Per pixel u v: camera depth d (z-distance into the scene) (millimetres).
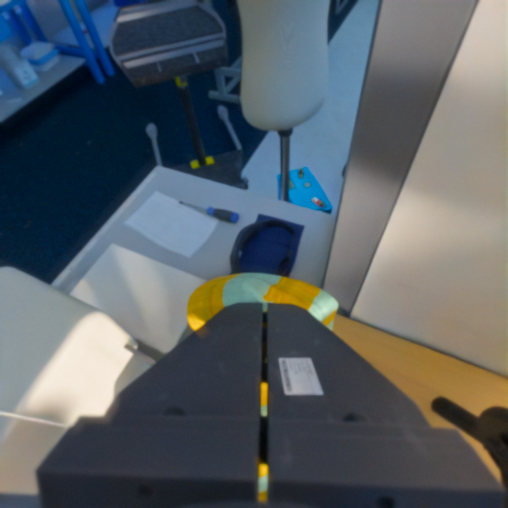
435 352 444
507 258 281
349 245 360
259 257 725
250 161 2059
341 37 2917
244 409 72
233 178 1824
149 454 53
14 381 311
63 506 51
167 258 746
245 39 708
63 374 332
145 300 577
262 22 641
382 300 417
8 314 351
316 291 151
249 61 725
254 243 748
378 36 196
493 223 260
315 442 55
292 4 611
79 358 346
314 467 50
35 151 2317
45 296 361
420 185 262
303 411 71
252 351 95
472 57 184
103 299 585
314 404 74
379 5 185
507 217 251
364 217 317
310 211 790
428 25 181
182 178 897
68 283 729
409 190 270
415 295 378
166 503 50
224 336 104
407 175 263
